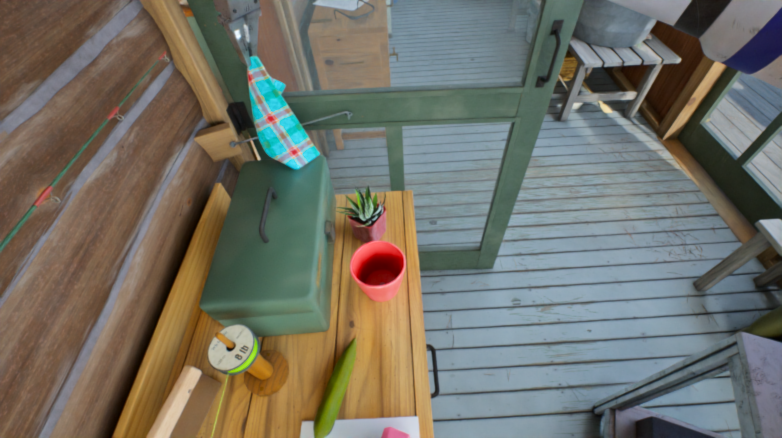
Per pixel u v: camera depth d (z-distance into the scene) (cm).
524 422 124.6
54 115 47.7
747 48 27.8
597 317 147.9
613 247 169.7
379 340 66.4
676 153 209.4
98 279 53.5
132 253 62.0
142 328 61.6
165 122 71.3
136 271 61.9
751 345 66.2
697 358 78.4
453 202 193.3
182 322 68.2
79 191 52.1
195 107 82.6
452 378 135.3
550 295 155.5
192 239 75.2
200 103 84.7
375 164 215.9
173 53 74.8
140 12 66.3
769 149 208.7
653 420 101.7
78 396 49.3
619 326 144.9
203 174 84.2
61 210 48.8
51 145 46.8
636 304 150.6
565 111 228.0
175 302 66.4
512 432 122.8
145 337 62.5
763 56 27.6
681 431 99.5
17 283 42.7
